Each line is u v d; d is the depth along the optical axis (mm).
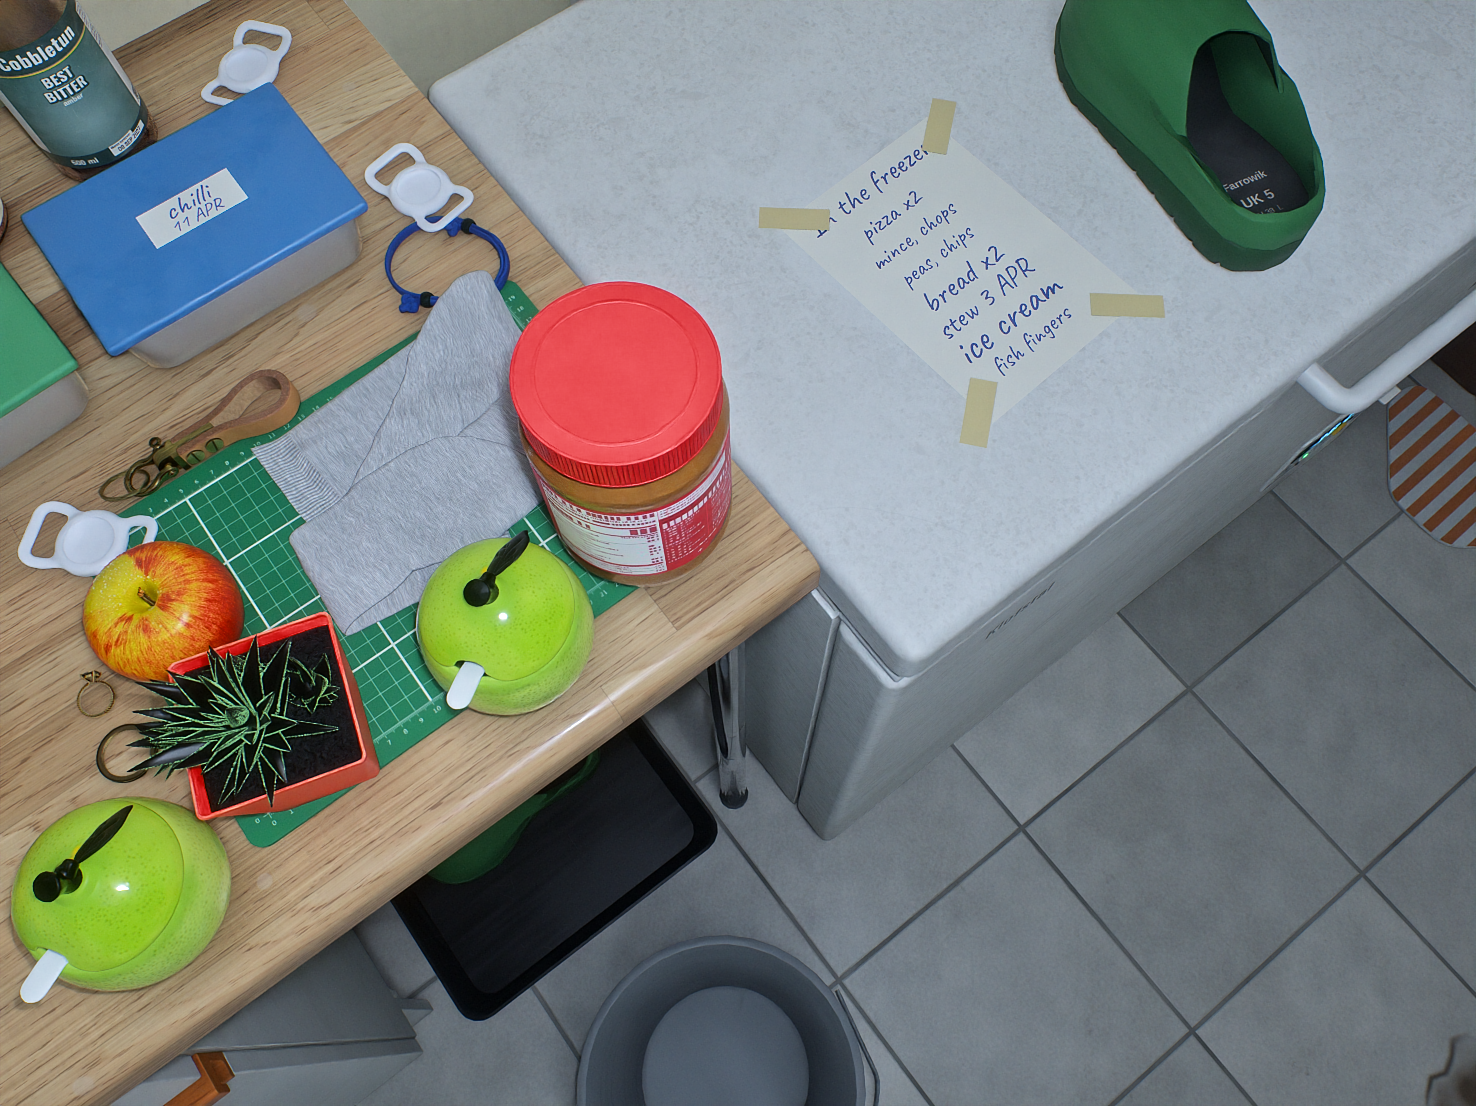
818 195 832
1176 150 780
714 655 666
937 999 1425
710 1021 1414
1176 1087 1387
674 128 855
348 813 612
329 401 699
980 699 1247
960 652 828
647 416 506
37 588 660
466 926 1456
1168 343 784
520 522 670
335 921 599
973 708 1281
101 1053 570
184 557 602
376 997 1225
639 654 643
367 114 785
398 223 752
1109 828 1500
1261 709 1557
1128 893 1470
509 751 624
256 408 702
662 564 602
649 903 1469
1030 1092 1386
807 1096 1380
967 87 868
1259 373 775
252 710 519
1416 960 1438
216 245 680
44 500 680
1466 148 844
